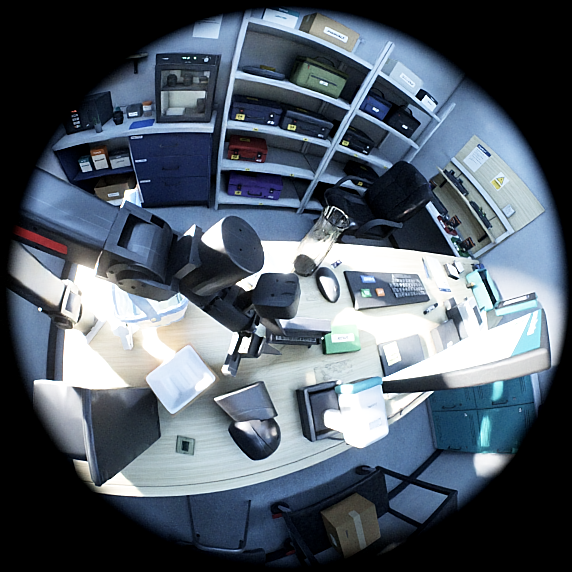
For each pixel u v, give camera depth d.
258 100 1.038
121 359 0.307
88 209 0.100
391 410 0.445
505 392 0.787
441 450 1.240
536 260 0.796
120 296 0.286
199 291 0.193
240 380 0.379
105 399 0.140
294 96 1.224
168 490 0.218
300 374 0.425
